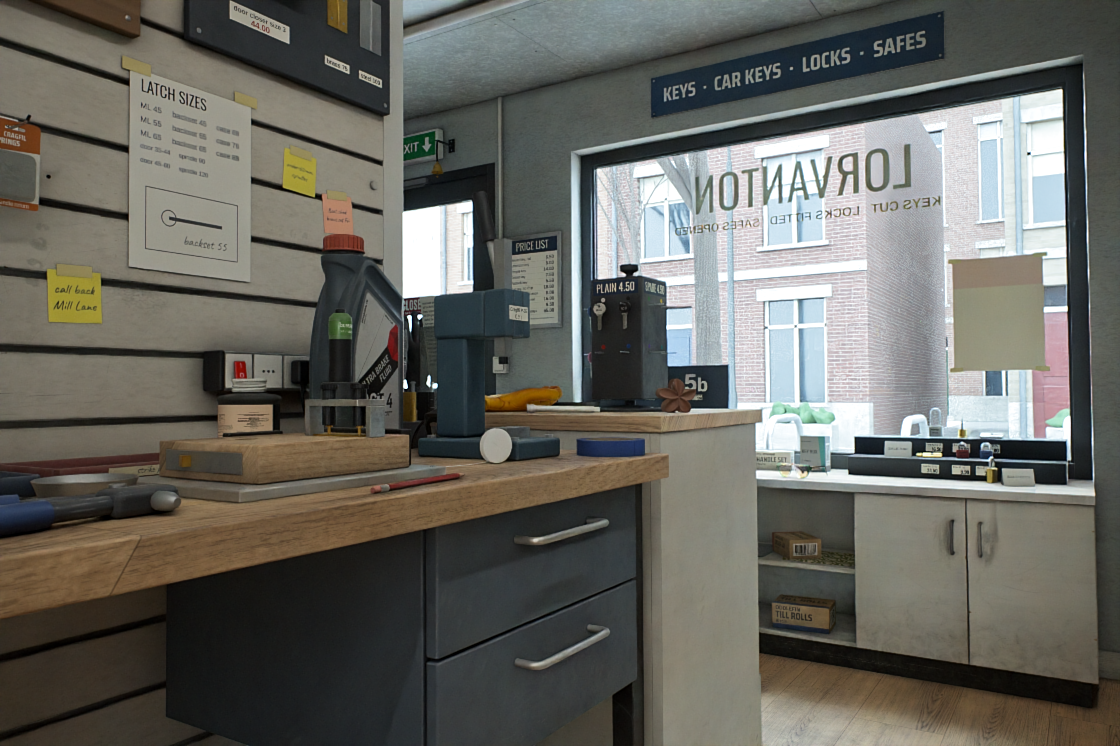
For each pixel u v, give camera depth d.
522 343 4.055
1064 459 2.817
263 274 1.421
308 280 1.503
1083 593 2.469
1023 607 2.551
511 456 1.241
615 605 1.272
